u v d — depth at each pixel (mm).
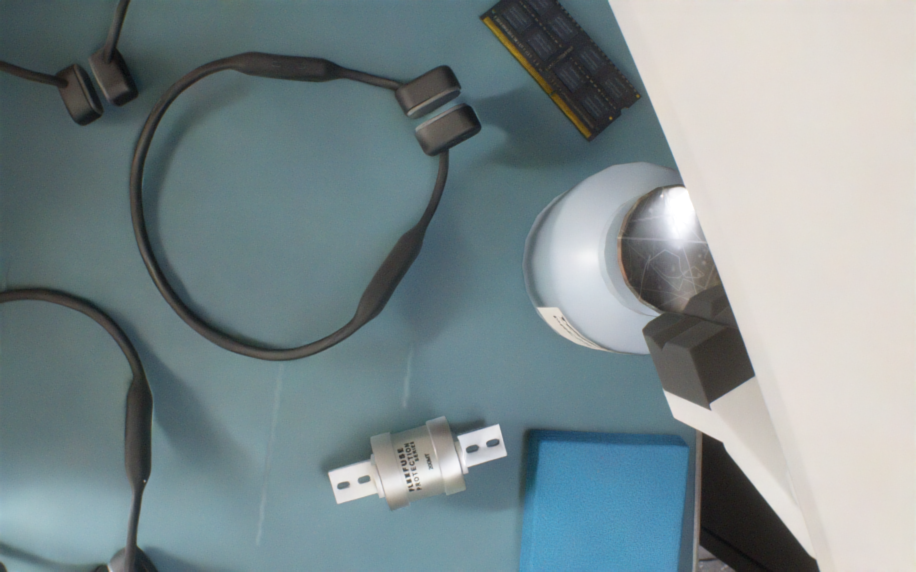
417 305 336
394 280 319
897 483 60
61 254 326
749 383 112
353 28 336
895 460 59
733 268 70
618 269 263
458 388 337
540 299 316
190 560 328
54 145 327
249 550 329
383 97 337
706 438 723
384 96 337
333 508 332
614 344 282
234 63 315
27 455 323
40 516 323
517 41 339
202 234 330
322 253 334
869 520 66
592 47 341
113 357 327
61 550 324
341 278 334
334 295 334
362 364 334
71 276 326
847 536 71
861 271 54
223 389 330
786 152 56
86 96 312
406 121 337
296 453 332
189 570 327
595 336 282
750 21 52
